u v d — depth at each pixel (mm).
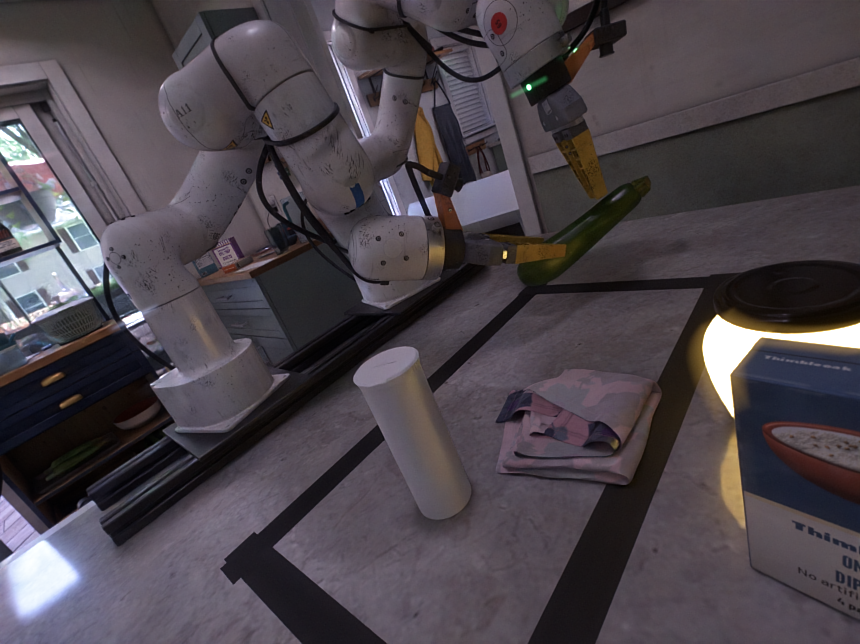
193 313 561
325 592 329
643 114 1176
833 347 185
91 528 541
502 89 1375
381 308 801
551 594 267
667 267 612
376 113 3524
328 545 371
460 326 690
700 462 312
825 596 212
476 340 623
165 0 2327
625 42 1122
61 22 2160
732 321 272
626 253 712
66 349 1904
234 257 2369
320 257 2167
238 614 340
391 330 750
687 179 1186
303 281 2106
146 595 397
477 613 273
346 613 306
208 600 364
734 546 254
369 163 474
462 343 632
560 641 242
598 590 259
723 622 224
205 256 2528
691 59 1054
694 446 327
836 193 628
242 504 470
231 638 323
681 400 373
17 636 410
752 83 1006
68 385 1923
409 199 3795
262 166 529
